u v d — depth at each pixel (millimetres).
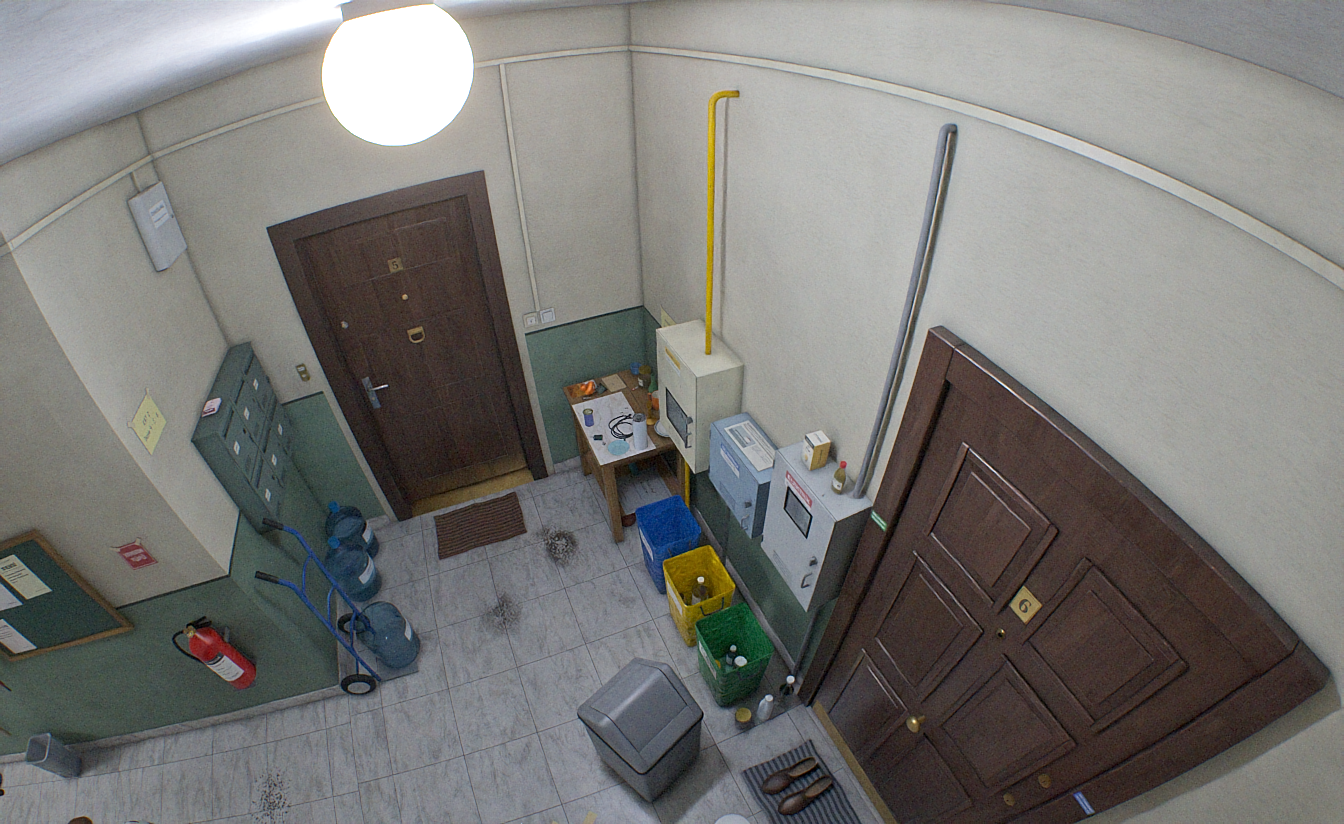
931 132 1057
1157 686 798
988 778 1364
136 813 1787
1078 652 997
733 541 3048
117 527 1463
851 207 1397
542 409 3512
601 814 2190
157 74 646
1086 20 634
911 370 1381
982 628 1311
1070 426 943
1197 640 718
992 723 1312
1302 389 507
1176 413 731
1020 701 1195
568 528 3517
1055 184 831
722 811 2197
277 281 2312
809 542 1856
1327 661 480
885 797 2029
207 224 1979
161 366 1666
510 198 2613
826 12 1184
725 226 2091
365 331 2821
